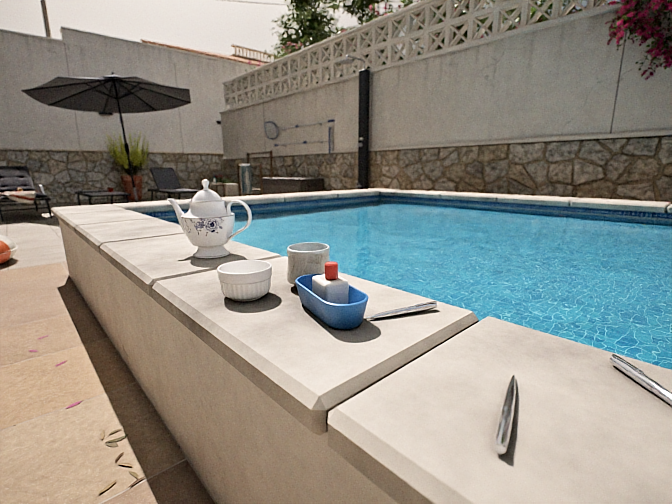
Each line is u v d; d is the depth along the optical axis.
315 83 6.272
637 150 3.132
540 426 0.327
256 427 0.553
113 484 0.824
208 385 0.687
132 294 1.059
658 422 0.330
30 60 7.790
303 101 6.410
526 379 0.402
